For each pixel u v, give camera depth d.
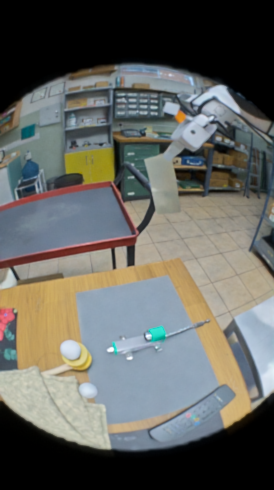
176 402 0.228
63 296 0.397
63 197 0.811
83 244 0.508
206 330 0.335
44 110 1.598
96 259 1.679
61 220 0.660
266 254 1.526
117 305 0.382
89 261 1.661
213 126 0.218
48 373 0.250
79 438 0.132
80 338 0.326
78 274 1.547
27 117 1.602
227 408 0.193
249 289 1.402
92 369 0.279
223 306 1.300
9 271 1.550
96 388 0.251
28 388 0.203
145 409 0.221
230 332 0.532
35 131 1.854
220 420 0.170
